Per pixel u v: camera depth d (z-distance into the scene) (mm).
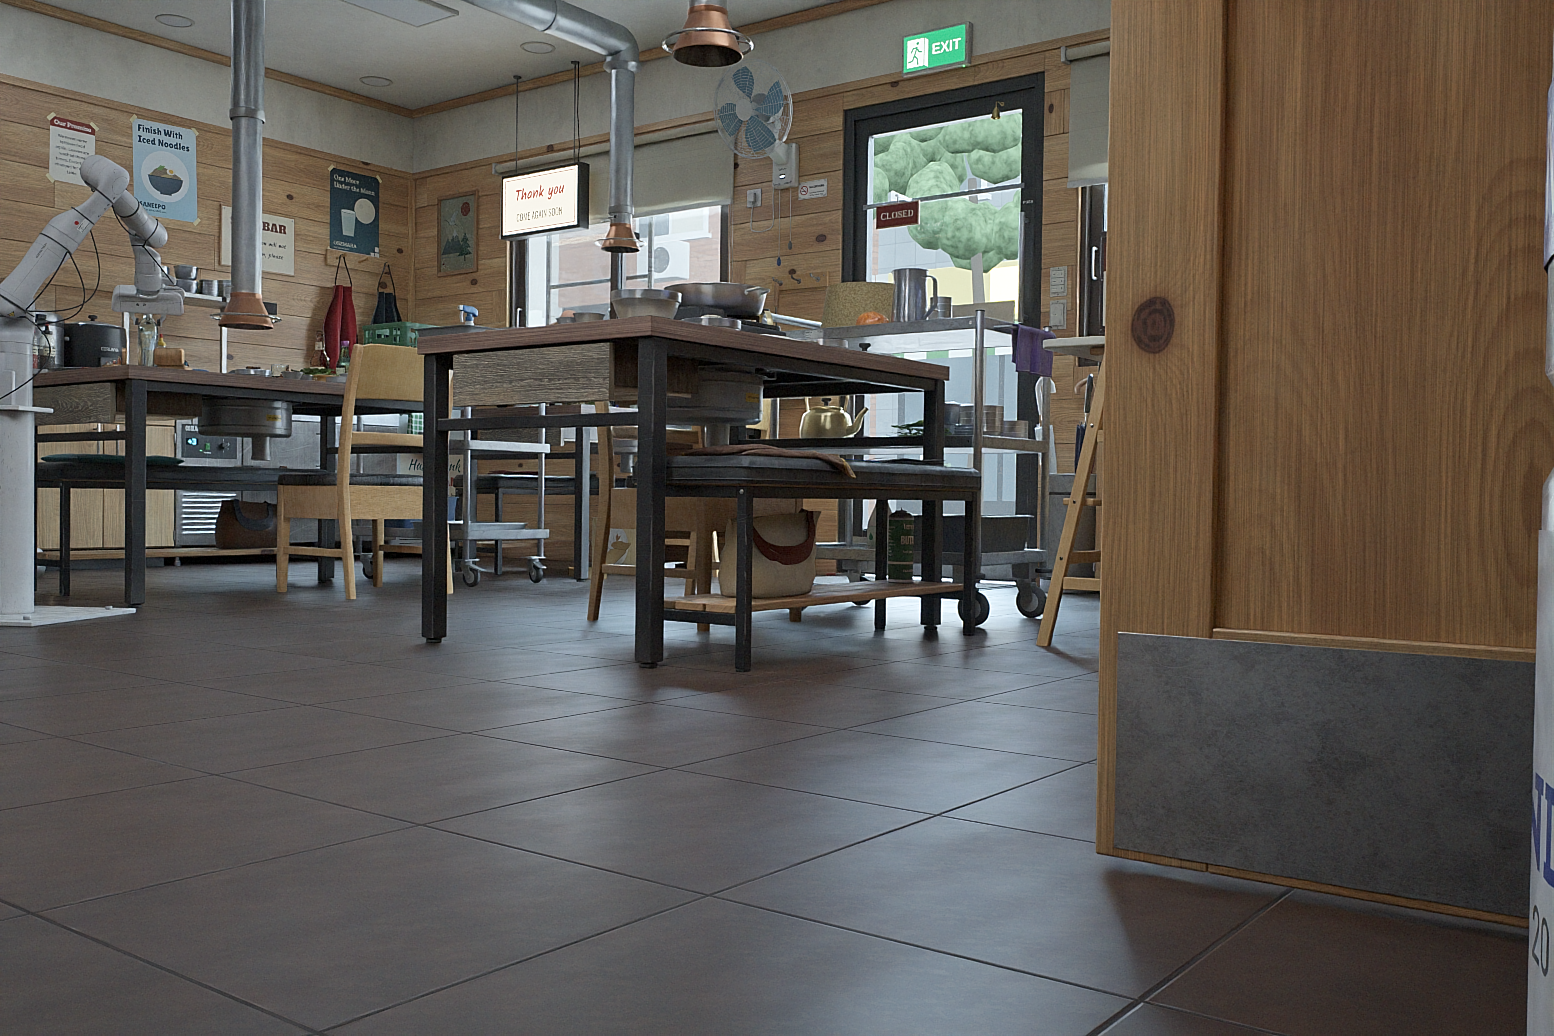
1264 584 1235
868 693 2478
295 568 6220
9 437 3647
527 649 3105
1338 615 1197
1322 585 1205
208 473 4841
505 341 3015
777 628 3684
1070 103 5489
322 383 4527
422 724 2081
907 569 3547
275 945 1061
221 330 6876
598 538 3823
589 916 1145
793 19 6288
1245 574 1245
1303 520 1214
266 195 7273
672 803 1570
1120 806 1306
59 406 4273
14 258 6259
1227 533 1254
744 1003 953
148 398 4191
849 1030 907
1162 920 1155
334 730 2019
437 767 1757
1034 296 5625
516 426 3028
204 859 1305
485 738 1970
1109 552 1312
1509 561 1118
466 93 7637
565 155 7176
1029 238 5659
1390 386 1171
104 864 1283
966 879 1272
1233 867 1243
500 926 1115
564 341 2903
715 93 6219
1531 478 1108
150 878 1239
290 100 7378
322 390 4527
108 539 5940
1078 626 3865
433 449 3189
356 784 1648
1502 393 1120
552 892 1212
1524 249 1110
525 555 7459
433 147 7918
